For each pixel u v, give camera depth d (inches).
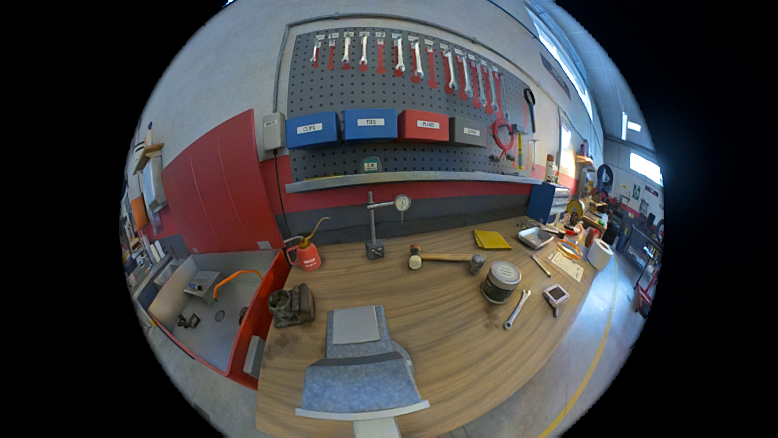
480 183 28.27
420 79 16.95
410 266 19.27
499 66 16.35
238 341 6.71
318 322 11.96
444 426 3.36
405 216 27.43
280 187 20.29
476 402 4.56
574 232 21.32
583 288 9.23
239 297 18.60
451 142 17.46
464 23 11.49
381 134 14.57
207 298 13.25
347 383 3.59
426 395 6.05
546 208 27.61
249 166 14.72
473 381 6.32
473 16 9.77
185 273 11.97
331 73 14.10
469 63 16.08
